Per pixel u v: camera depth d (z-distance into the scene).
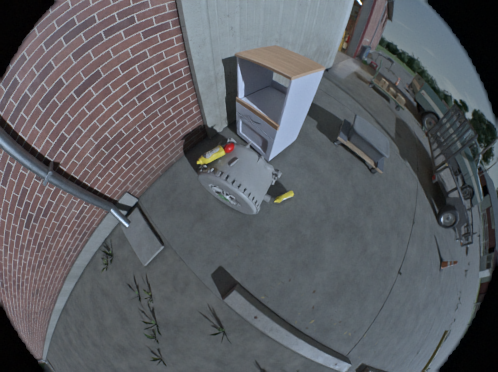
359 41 2.699
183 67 0.832
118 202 1.163
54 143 0.391
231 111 1.557
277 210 1.368
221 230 1.305
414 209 1.325
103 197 0.994
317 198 1.406
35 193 0.344
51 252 0.566
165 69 0.745
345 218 1.328
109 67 0.440
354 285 1.074
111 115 0.673
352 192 1.428
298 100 0.907
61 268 0.713
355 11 4.777
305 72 0.677
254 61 0.725
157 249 1.188
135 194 1.340
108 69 0.444
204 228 1.310
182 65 0.813
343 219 1.325
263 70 1.044
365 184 1.464
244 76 0.987
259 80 1.123
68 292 0.832
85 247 0.986
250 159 0.963
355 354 0.711
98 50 0.303
